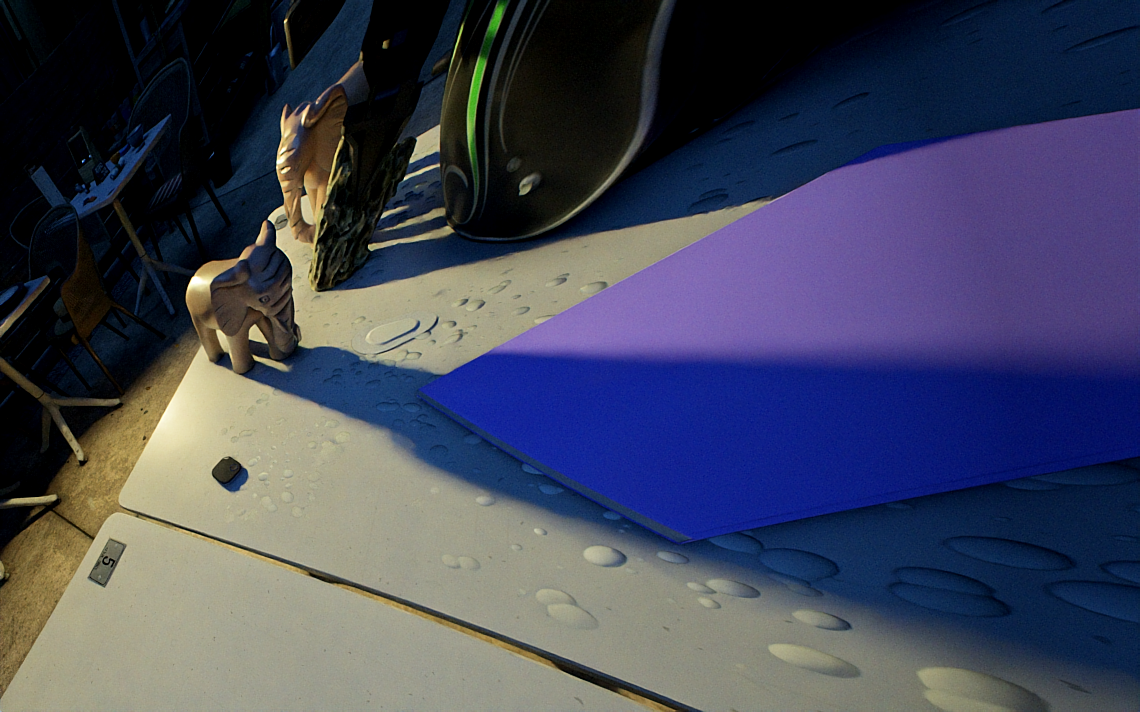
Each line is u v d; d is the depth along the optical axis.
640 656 0.181
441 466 0.259
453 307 0.338
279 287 0.306
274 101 3.700
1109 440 0.178
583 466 0.217
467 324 0.320
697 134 0.322
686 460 0.204
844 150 0.275
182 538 0.337
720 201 0.287
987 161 0.236
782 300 0.231
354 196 0.379
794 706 0.167
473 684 0.193
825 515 0.189
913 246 0.226
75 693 0.300
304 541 0.275
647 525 0.201
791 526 0.190
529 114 0.283
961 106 0.265
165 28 2.941
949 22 0.293
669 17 0.239
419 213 0.443
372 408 0.316
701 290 0.249
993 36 0.279
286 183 0.457
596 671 0.182
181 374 1.866
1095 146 0.226
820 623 0.174
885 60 0.297
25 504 1.647
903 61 0.292
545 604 0.198
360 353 0.362
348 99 0.425
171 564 0.326
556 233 0.332
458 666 0.198
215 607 0.280
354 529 0.262
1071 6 0.273
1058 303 0.200
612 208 0.321
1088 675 0.161
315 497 0.292
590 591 0.196
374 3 0.302
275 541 0.287
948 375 0.196
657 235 0.291
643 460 0.210
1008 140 0.239
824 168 0.273
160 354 2.117
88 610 0.343
